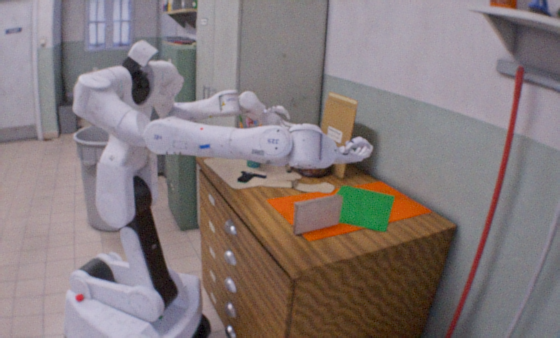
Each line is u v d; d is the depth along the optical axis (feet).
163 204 10.861
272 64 6.399
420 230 4.347
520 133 3.584
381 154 5.743
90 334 4.703
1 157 13.575
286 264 3.643
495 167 3.940
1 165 12.784
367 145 3.384
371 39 5.615
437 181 4.783
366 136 6.021
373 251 3.914
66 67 19.868
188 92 8.488
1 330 5.451
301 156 3.034
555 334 3.056
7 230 8.672
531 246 3.525
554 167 3.216
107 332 4.524
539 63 3.218
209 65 7.417
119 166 4.166
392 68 5.301
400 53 5.111
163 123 3.207
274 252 3.862
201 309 5.704
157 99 5.041
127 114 3.323
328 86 6.809
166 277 5.021
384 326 4.578
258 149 3.062
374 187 5.478
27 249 8.045
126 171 4.199
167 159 10.177
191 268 8.112
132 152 4.280
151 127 3.232
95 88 3.270
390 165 5.586
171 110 5.481
